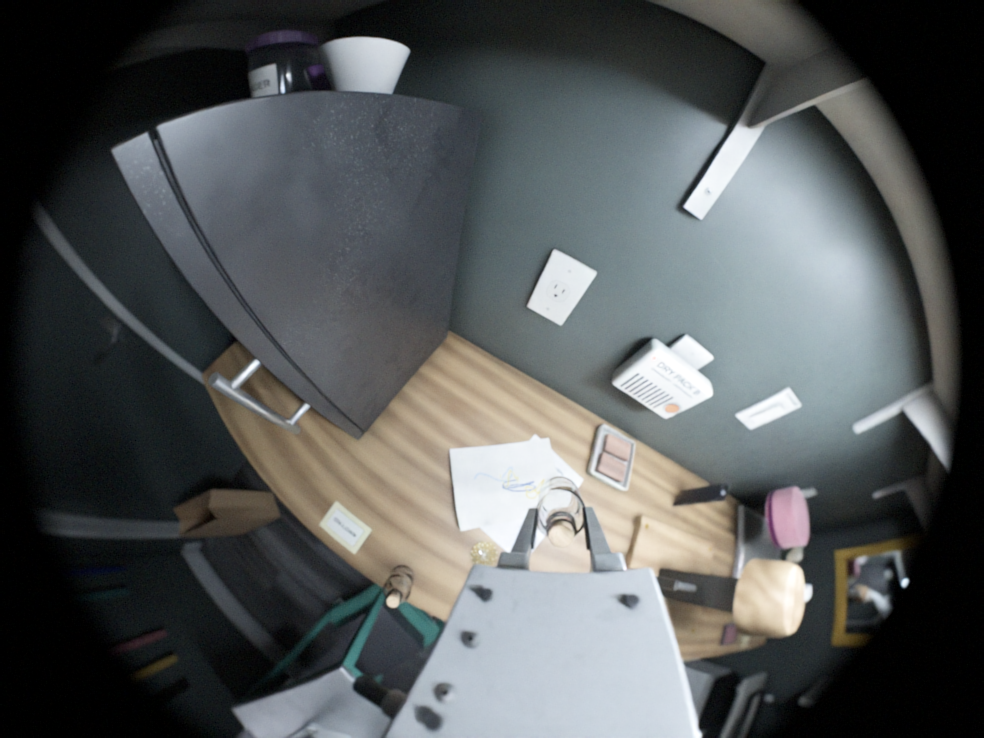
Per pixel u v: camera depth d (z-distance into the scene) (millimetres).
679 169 132
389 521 293
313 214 104
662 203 167
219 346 508
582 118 144
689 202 143
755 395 222
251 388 340
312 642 420
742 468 323
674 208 163
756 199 98
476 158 228
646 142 132
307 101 52
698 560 279
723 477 382
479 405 446
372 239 165
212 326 457
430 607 223
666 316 254
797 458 201
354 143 93
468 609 56
